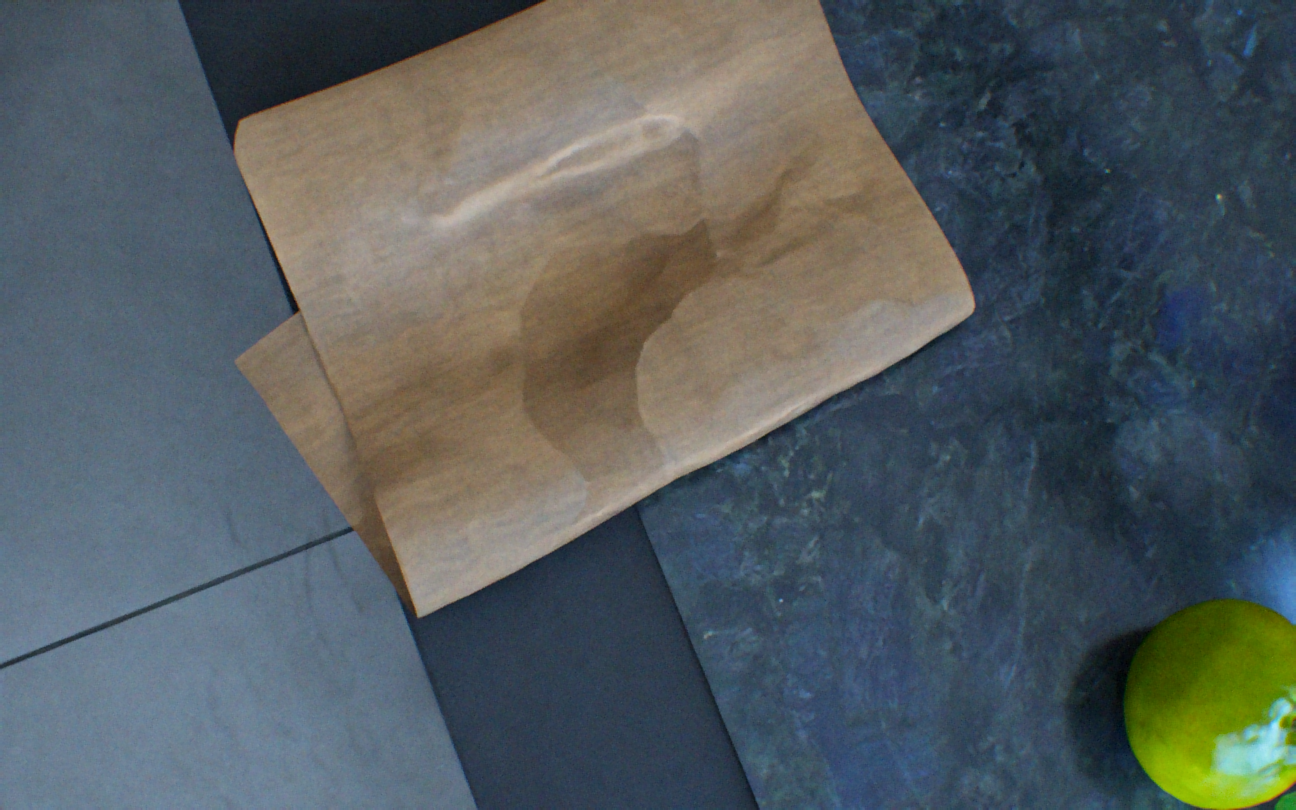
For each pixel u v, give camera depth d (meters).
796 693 0.393
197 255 1.261
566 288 0.412
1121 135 0.424
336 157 0.401
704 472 0.405
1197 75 0.428
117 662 1.193
